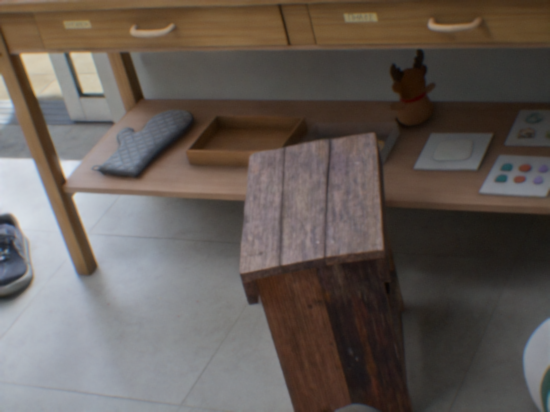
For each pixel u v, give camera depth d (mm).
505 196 2894
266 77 3588
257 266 2563
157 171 3332
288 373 2730
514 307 3003
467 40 2652
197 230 3575
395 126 3184
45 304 3444
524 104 3199
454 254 3223
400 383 2736
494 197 2900
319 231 2616
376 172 2750
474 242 3245
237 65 3604
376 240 2548
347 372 2728
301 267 2552
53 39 3085
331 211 2666
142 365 3137
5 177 4075
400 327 2850
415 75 3172
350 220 2624
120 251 3575
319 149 2879
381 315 2644
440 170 3040
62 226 3439
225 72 3634
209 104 3570
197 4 2844
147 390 3054
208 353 3118
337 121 3336
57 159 3359
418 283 3159
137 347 3200
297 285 2610
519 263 3134
